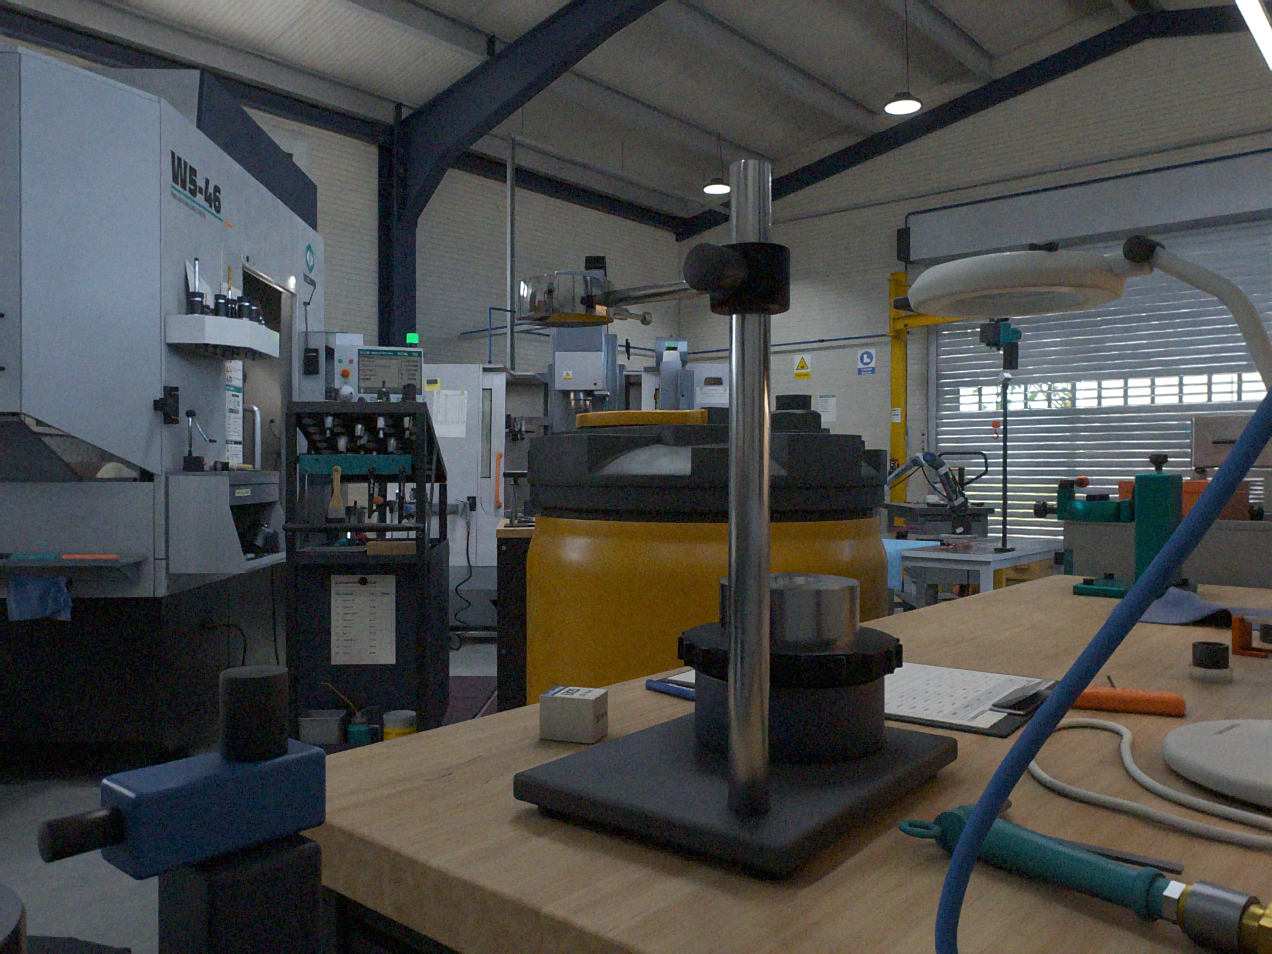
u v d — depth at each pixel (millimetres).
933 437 9558
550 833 546
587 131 9500
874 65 9034
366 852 541
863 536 2403
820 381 10446
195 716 3702
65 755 3788
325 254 8092
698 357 11491
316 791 337
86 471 4478
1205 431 2094
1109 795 611
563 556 2380
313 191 5363
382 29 7412
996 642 1150
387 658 3303
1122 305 8474
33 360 2992
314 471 3154
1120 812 580
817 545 2282
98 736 3398
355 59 7749
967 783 634
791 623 609
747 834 481
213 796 310
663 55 8342
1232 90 7977
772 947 416
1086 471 8670
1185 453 8166
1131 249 708
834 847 526
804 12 8005
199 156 3697
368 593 3297
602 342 6730
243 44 7347
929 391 9582
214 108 3938
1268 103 7818
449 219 9063
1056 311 830
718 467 2205
